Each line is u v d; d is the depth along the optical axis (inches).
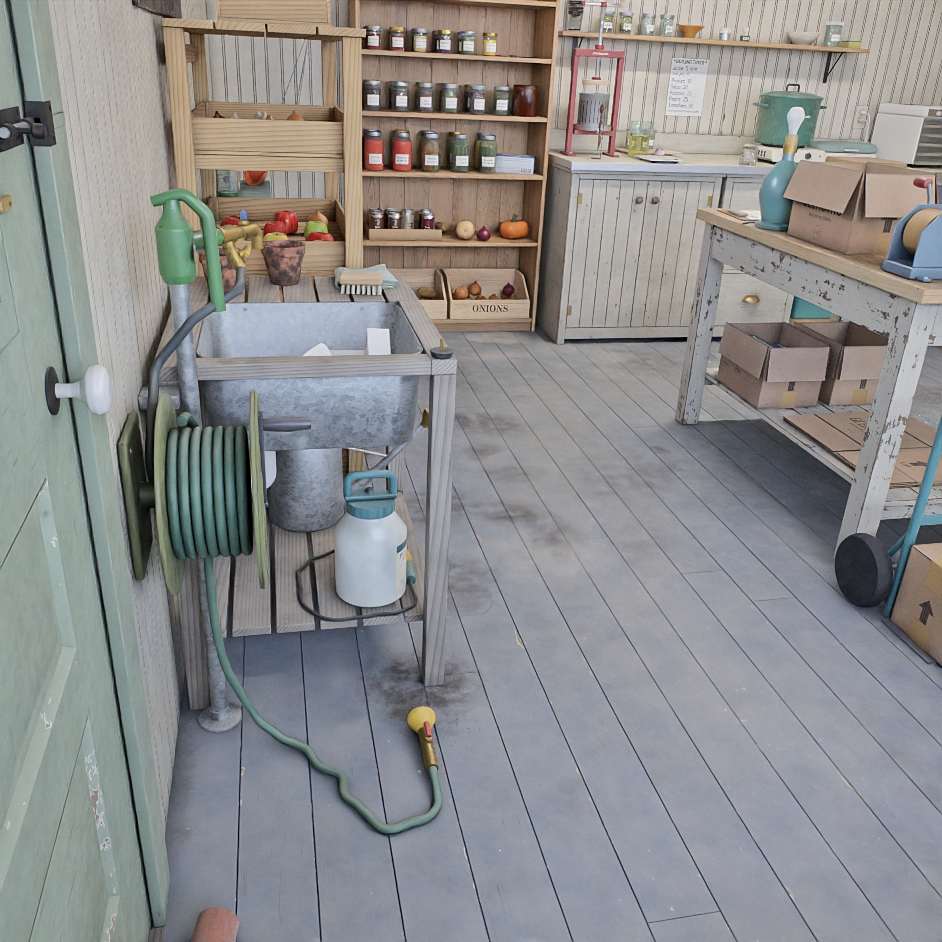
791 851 64.67
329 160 89.90
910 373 92.37
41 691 36.16
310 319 81.47
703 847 64.63
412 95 175.24
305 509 89.73
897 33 190.99
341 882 60.46
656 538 107.07
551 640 87.08
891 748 75.15
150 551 63.31
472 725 75.39
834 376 125.88
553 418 142.05
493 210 188.23
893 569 95.16
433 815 65.55
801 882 62.21
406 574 82.52
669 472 124.95
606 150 187.91
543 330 188.31
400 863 62.11
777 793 69.84
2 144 32.79
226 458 53.91
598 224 170.83
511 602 92.90
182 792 67.12
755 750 74.19
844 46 185.91
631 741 74.49
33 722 34.84
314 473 88.40
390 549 76.75
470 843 63.99
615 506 114.44
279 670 80.91
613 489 119.01
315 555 86.72
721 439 137.17
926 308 89.40
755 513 114.46
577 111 183.94
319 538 89.81
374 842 63.67
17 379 33.48
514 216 182.07
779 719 77.89
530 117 169.39
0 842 30.11
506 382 157.07
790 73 189.85
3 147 32.89
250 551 56.51
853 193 99.90
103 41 54.50
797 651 87.29
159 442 51.30
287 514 90.15
